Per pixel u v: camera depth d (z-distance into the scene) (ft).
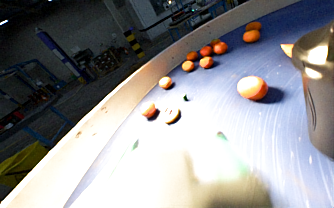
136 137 1.356
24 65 27.993
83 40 31.296
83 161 1.317
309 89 0.508
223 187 0.182
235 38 2.234
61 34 29.548
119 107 1.776
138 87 2.032
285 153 0.706
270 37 1.739
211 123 1.075
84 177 1.237
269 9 2.453
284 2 2.359
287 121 0.828
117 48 31.342
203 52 2.067
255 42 1.814
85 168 1.300
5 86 25.902
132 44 15.554
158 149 0.183
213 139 0.376
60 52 16.486
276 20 2.070
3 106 23.730
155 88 2.087
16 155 5.429
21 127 5.580
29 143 7.257
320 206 0.524
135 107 1.884
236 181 0.189
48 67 30.621
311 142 0.683
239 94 1.189
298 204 0.553
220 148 0.324
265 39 1.757
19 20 26.586
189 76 1.893
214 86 1.446
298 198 0.565
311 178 0.594
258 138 0.826
